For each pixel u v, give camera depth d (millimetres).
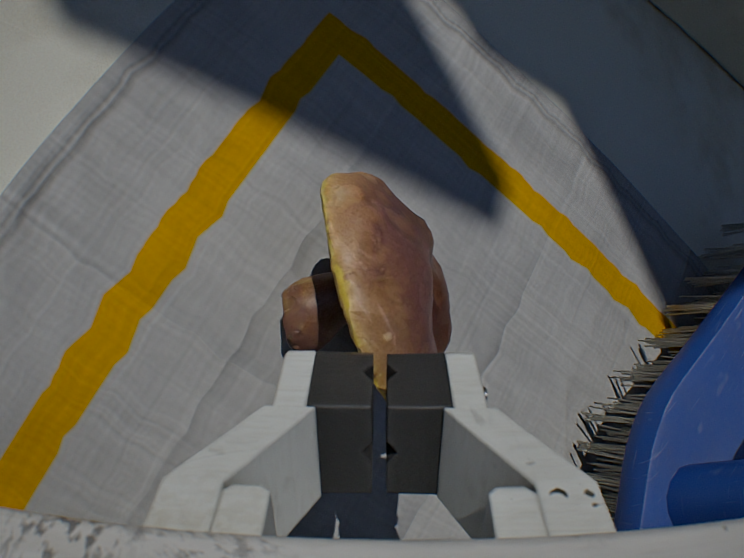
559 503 64
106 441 126
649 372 192
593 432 187
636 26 236
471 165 182
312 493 88
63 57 134
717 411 163
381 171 167
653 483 147
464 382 89
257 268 147
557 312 189
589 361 192
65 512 119
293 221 154
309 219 156
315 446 86
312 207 157
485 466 77
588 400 190
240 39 154
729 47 248
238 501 65
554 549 51
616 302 202
